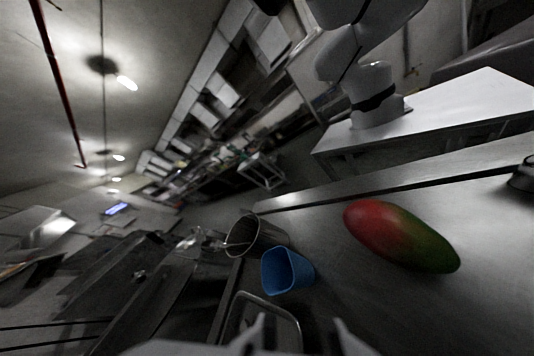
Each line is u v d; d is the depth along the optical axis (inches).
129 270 28.04
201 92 111.17
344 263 7.41
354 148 16.22
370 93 13.54
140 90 83.62
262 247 8.39
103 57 56.39
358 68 12.41
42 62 46.85
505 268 4.56
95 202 117.55
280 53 84.29
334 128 24.87
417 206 7.56
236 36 80.51
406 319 4.88
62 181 114.61
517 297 4.07
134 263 29.10
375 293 5.84
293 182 70.80
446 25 40.18
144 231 44.46
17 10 35.74
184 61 85.67
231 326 7.72
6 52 40.38
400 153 43.26
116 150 125.94
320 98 60.99
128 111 92.59
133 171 208.92
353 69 12.46
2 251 48.76
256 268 10.63
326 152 19.47
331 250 8.38
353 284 6.49
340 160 61.08
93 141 96.41
